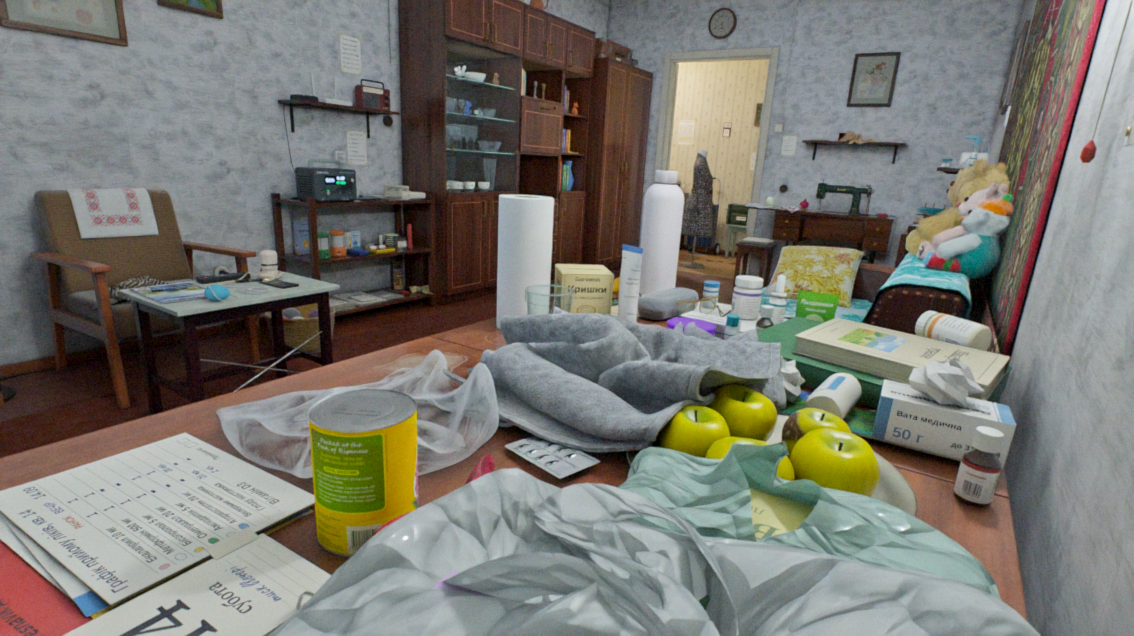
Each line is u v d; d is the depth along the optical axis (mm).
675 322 1008
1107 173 616
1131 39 646
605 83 5177
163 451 544
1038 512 580
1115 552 371
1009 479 763
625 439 564
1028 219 1070
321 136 3610
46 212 2453
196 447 555
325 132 3627
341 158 3714
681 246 7832
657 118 5947
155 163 2898
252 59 3186
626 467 573
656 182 1227
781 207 5185
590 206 5508
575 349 693
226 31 3052
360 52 3721
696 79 7348
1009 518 522
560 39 4698
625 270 1005
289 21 3313
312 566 389
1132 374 412
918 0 4598
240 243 3322
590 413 590
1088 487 450
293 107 3428
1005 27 4348
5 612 355
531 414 630
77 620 353
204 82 3011
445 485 524
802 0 5033
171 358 2905
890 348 770
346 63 3656
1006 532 501
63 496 466
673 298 1133
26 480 496
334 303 3605
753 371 668
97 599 366
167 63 2860
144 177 2871
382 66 3878
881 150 4937
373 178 3988
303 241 3537
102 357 2855
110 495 470
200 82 2996
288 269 3596
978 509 534
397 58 3964
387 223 4160
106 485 484
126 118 2764
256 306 2189
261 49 3215
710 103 7314
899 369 723
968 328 936
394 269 4163
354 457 403
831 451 483
